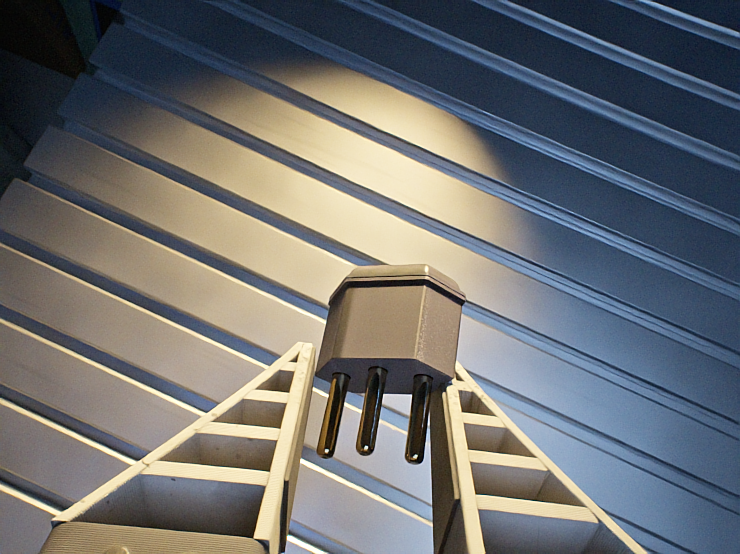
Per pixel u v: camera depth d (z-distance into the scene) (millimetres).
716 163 404
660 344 378
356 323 154
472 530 110
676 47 418
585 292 392
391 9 417
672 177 400
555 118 405
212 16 411
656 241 391
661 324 387
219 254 380
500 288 381
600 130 405
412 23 418
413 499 366
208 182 389
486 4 430
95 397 360
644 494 360
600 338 377
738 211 396
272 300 375
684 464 364
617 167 400
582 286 385
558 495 126
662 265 400
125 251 378
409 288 156
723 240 392
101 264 376
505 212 391
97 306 371
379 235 386
